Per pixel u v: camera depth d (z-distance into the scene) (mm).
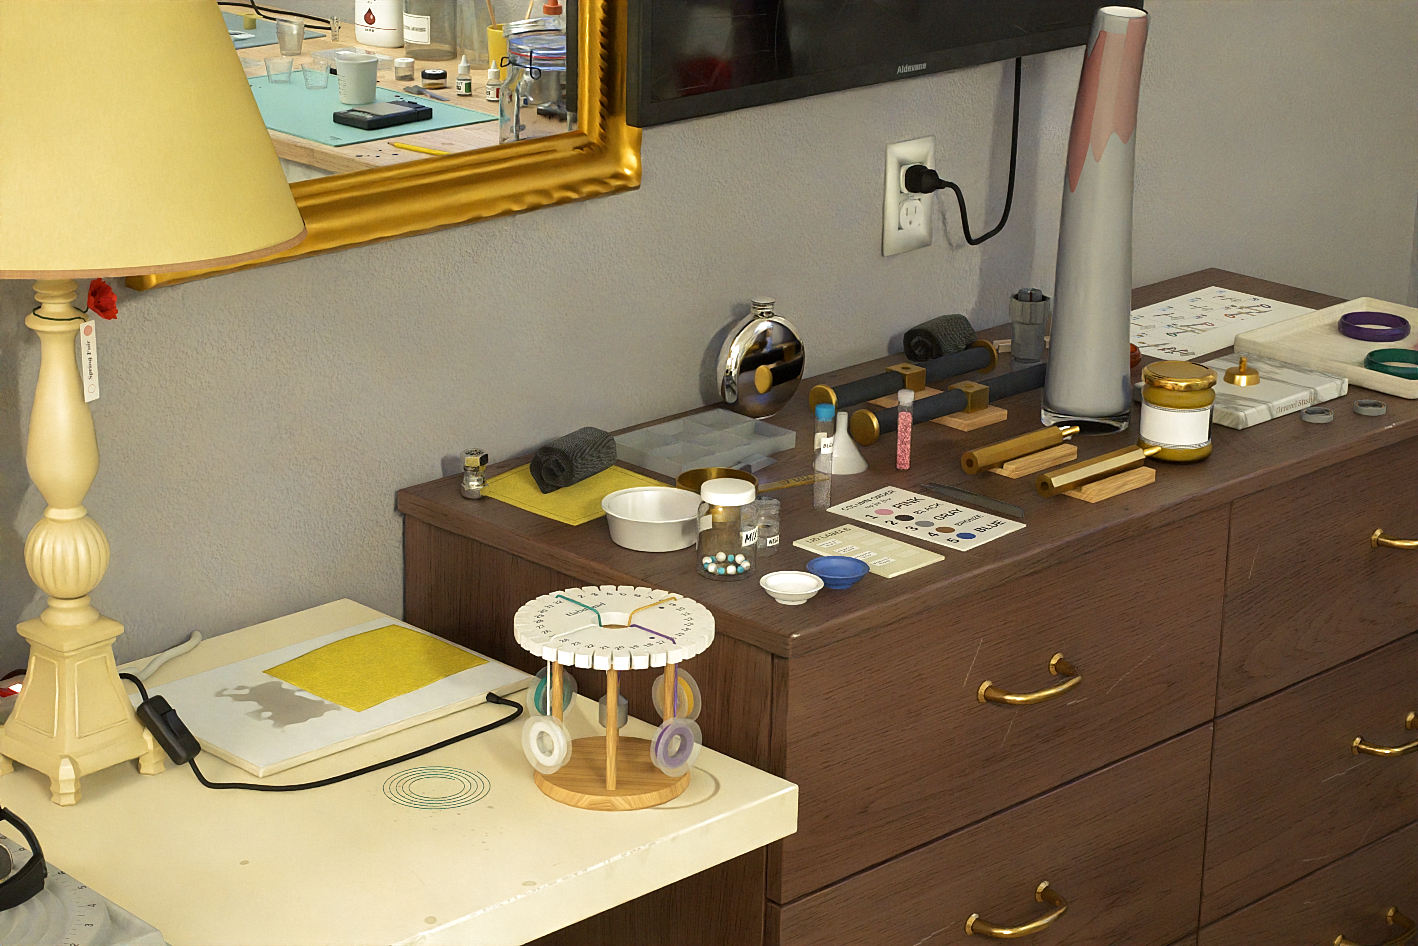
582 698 2604
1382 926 3341
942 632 2684
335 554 2826
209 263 2193
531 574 2753
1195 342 3352
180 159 2191
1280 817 3143
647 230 3007
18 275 2138
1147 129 3525
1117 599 2854
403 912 2229
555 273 2935
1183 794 3008
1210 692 2999
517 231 2889
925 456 2967
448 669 2631
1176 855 3025
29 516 2582
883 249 3252
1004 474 2917
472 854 2320
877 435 2961
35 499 2583
